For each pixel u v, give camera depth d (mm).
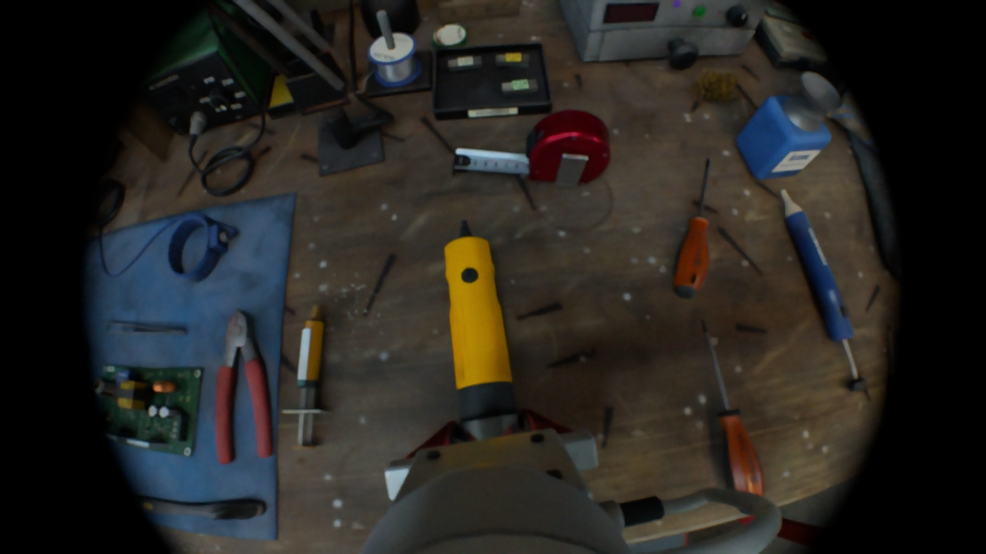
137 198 364
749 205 326
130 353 300
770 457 254
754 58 394
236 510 239
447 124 369
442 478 87
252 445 271
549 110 362
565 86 381
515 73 381
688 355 283
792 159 298
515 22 421
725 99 370
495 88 374
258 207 345
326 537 250
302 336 287
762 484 227
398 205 340
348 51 418
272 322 305
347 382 288
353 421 278
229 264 326
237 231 337
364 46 419
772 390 270
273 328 303
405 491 122
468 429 226
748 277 302
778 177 329
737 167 340
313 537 250
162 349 301
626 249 315
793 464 251
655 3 322
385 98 386
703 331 289
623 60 393
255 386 276
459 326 257
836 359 275
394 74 372
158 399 282
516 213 332
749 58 393
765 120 298
